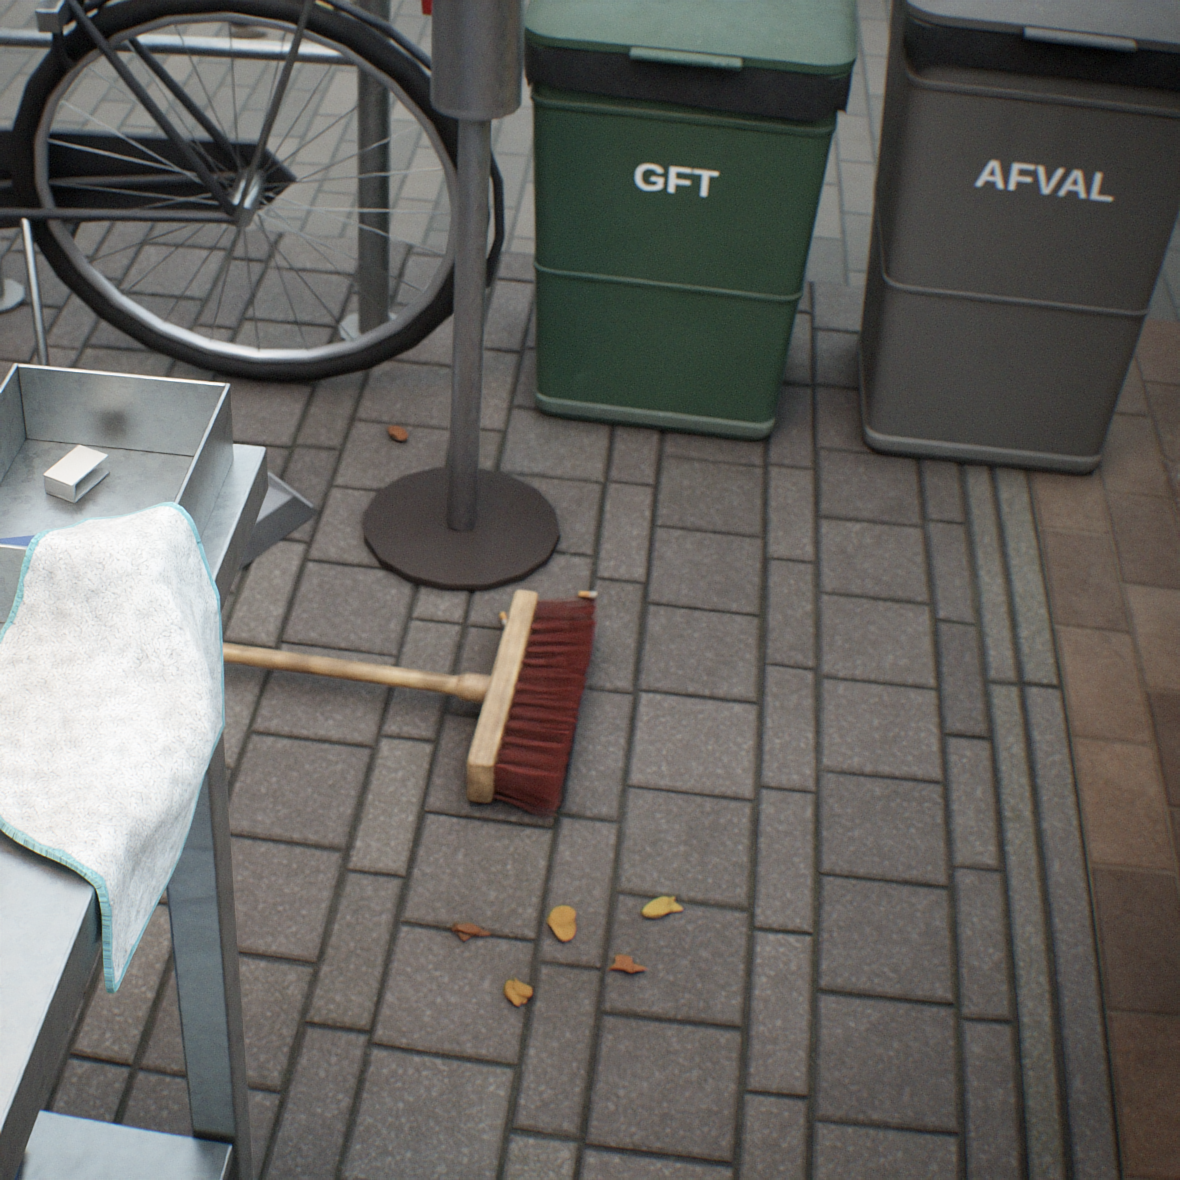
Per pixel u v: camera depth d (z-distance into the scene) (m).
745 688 2.238
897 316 2.472
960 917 1.936
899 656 2.277
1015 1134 1.710
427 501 2.531
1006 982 1.862
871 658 2.276
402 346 2.673
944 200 2.346
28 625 1.011
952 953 1.903
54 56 2.433
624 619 2.348
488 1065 1.813
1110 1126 1.709
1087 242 2.336
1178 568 2.398
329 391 2.775
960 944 1.907
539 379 2.680
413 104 2.385
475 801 2.084
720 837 2.046
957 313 2.447
